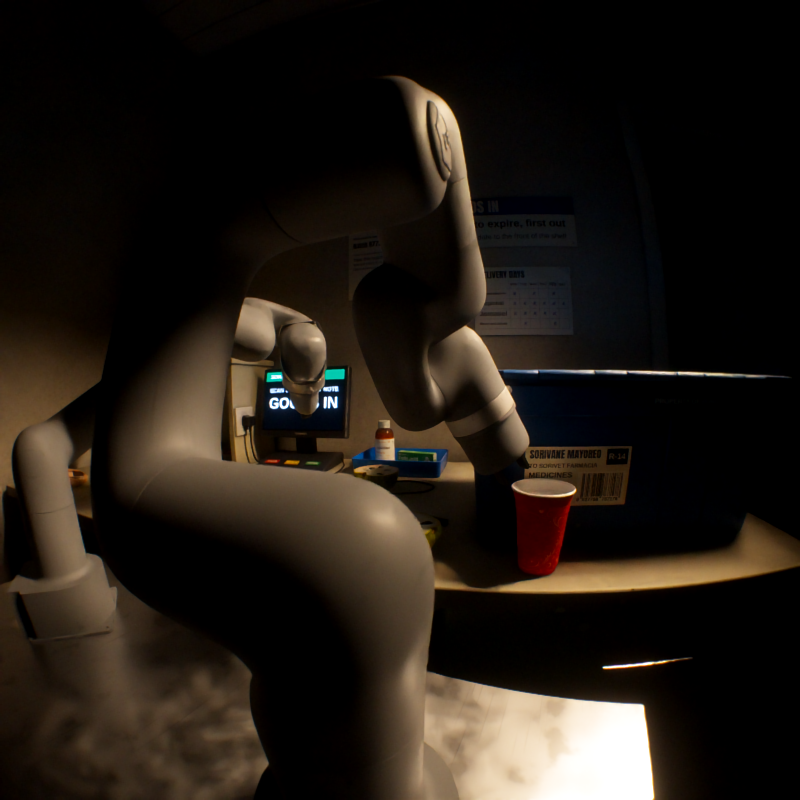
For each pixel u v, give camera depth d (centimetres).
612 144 85.3
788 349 107.4
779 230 98.7
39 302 76.7
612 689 79.4
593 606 34.4
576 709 25.7
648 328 90.1
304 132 12.6
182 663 31.7
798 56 49.3
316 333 55.1
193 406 16.9
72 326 90.2
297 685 8.8
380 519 10.6
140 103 94.2
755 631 30.1
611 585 34.9
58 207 75.8
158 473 13.3
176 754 19.6
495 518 47.3
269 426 104.6
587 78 83.0
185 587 10.0
